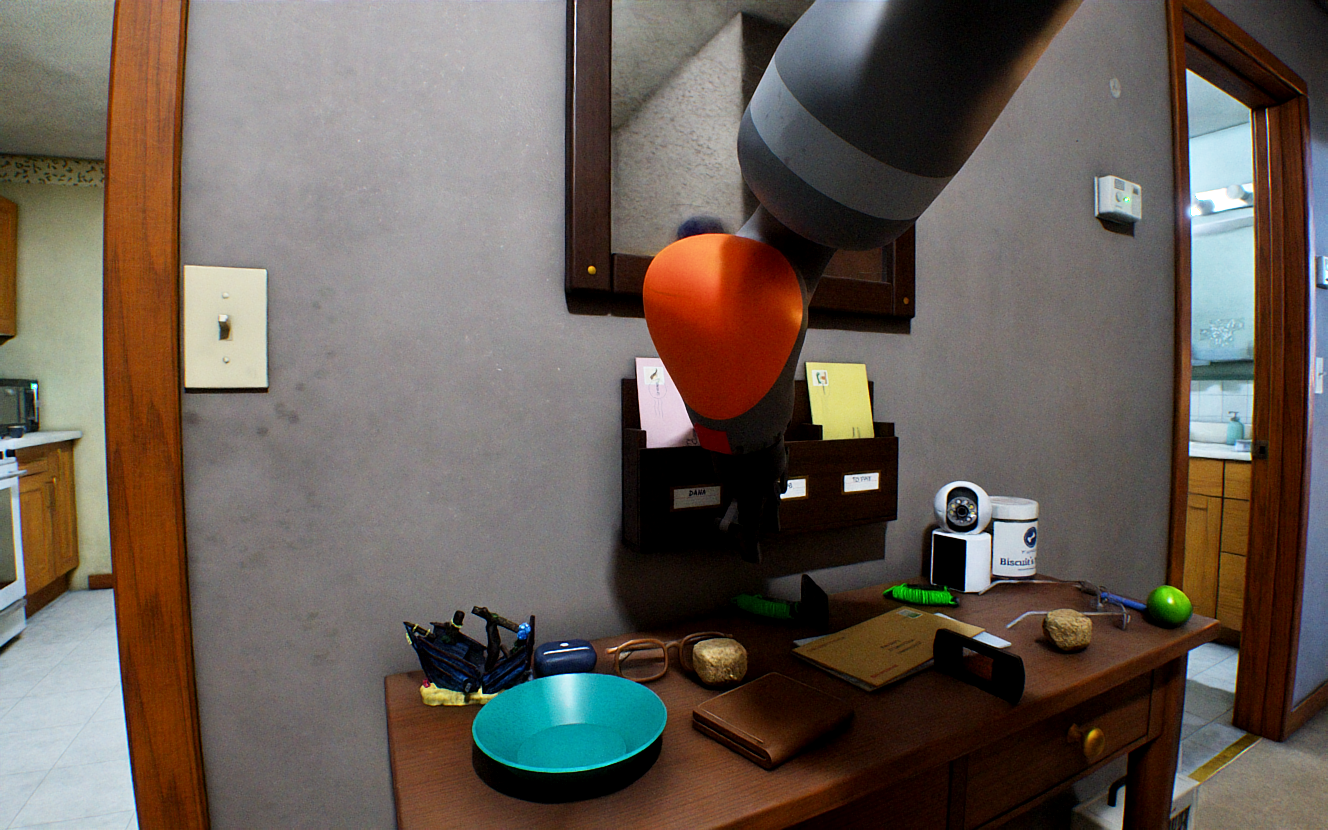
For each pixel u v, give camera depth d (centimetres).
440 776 45.5
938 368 99.8
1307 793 154.3
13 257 304.3
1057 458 115.8
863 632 71.9
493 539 68.7
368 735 63.2
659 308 48.8
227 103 55.6
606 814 41.6
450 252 65.5
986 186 104.1
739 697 54.8
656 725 47.7
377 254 62.3
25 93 241.4
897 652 66.1
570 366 72.0
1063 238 114.8
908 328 96.4
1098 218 120.3
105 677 225.8
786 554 87.1
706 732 51.7
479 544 68.0
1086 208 118.2
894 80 31.3
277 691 59.3
